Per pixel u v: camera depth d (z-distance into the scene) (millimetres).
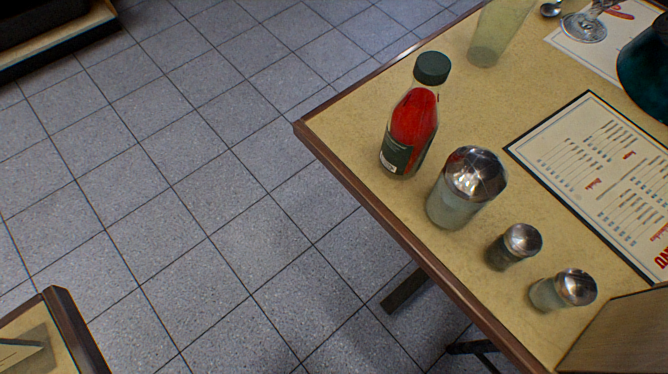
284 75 1638
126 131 1493
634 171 542
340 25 1794
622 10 717
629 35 683
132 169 1408
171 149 1452
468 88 622
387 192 528
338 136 575
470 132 579
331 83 1616
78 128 1499
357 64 1671
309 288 1197
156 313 1159
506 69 643
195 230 1291
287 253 1252
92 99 1572
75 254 1250
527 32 687
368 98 611
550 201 522
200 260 1240
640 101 597
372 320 1150
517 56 658
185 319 1151
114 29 1752
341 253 1252
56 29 1607
